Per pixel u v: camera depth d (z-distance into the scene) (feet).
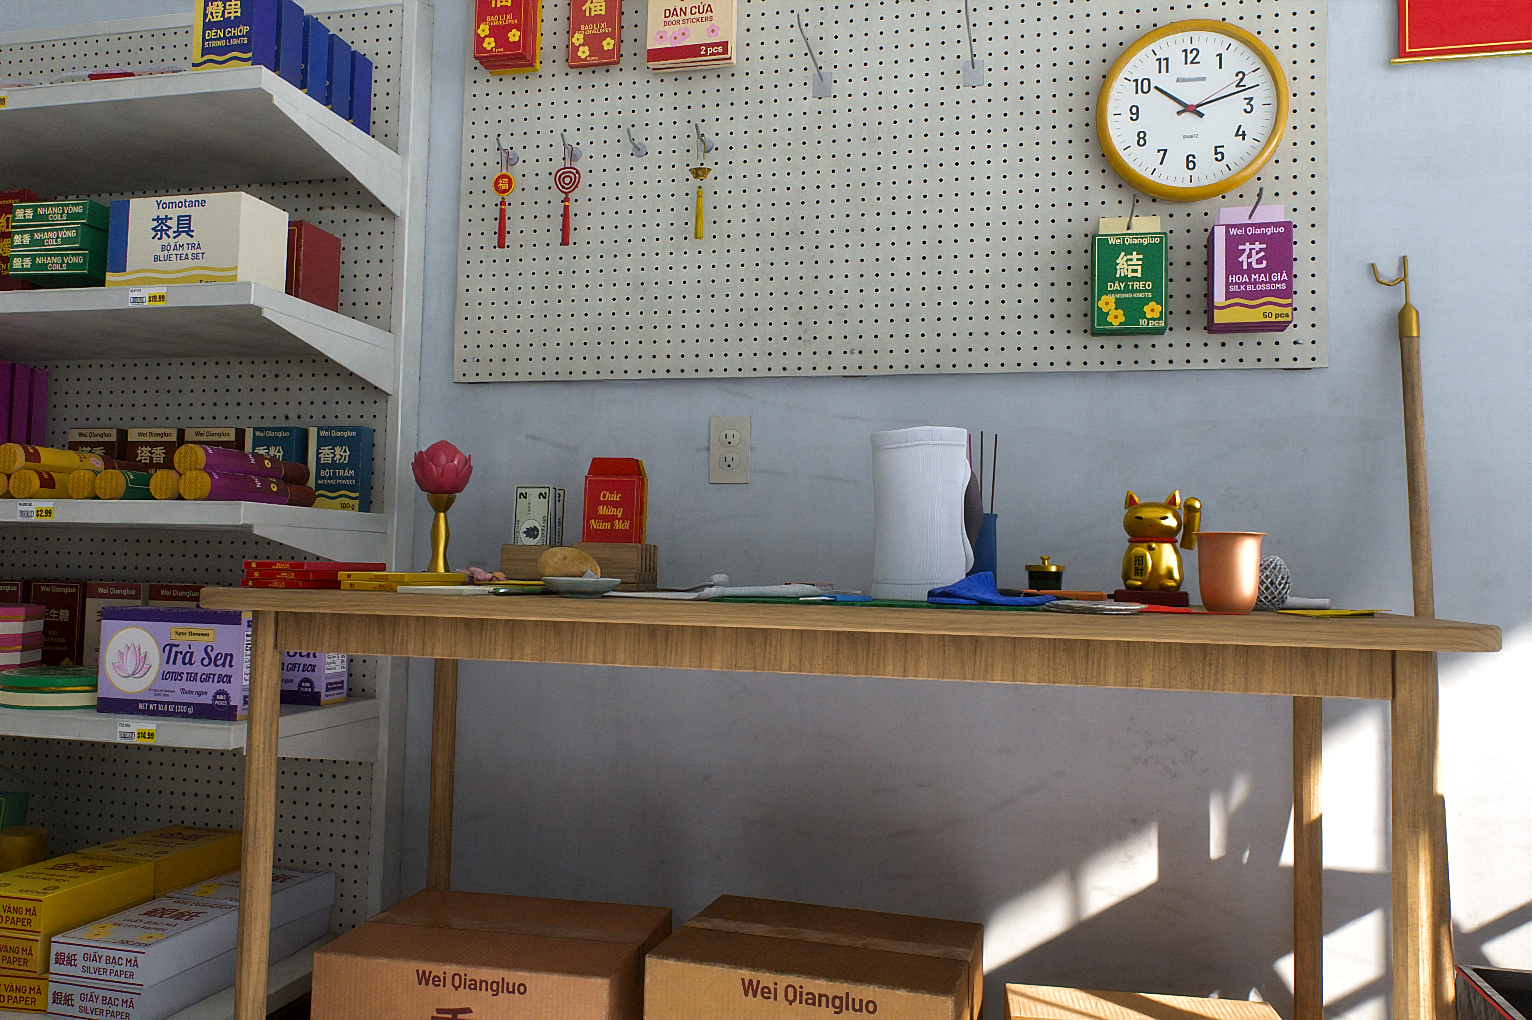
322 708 6.042
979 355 6.021
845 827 6.114
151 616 5.648
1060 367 5.922
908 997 4.518
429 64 6.905
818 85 6.301
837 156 6.260
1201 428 5.815
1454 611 5.502
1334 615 4.155
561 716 6.521
